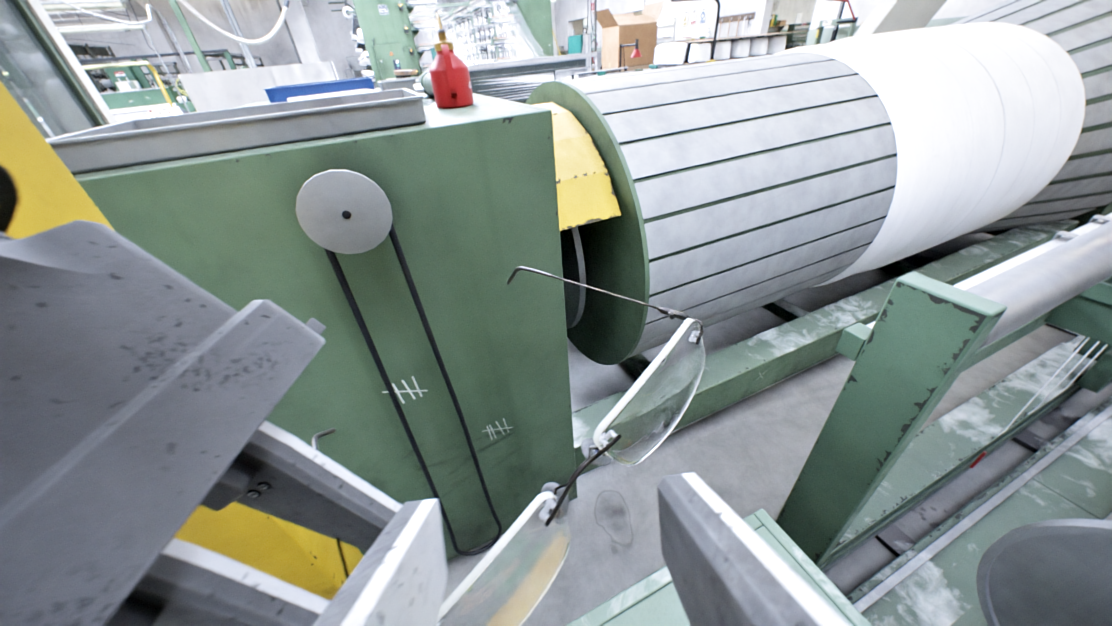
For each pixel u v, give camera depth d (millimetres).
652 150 976
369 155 561
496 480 1068
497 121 610
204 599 84
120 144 480
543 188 698
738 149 1050
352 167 560
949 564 1062
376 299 672
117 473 75
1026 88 1432
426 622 73
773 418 1622
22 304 79
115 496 74
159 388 88
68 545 66
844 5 6207
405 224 630
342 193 499
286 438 114
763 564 55
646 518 1324
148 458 80
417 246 656
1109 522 531
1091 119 1591
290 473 112
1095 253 636
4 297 77
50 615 61
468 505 1072
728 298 1207
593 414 1343
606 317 1278
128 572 70
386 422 813
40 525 65
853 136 1184
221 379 98
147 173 473
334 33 12597
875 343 619
